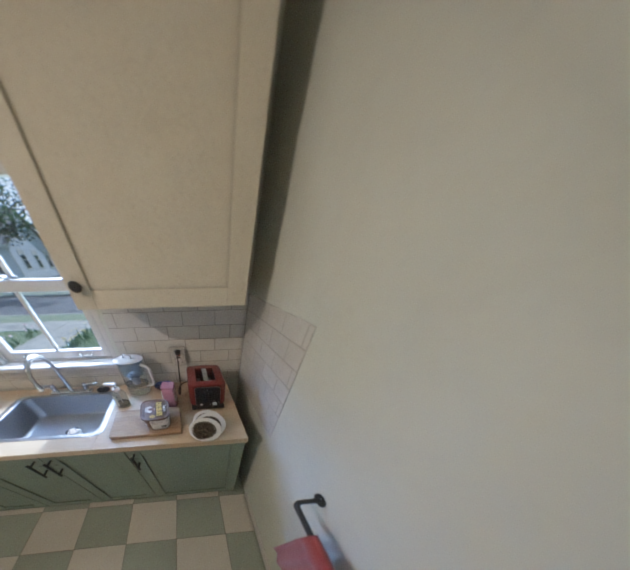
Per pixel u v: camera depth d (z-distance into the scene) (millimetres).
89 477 1084
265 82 371
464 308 221
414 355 275
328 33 348
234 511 1435
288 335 601
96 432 900
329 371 447
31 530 1347
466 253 214
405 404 295
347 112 331
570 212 156
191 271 597
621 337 143
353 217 343
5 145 397
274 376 736
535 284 175
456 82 207
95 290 607
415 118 244
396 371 302
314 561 435
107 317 929
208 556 1220
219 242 550
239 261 583
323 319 446
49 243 515
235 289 640
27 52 334
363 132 308
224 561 1199
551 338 171
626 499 148
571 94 150
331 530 510
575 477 167
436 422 259
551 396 174
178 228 520
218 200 488
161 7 317
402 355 291
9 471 950
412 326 274
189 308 931
